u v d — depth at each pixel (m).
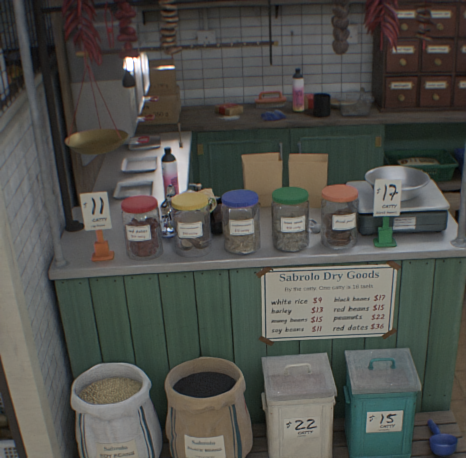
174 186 2.617
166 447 2.546
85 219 2.268
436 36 3.469
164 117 3.558
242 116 3.645
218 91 3.825
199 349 2.486
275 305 2.417
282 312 2.433
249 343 2.488
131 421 2.298
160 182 2.983
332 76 3.825
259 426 2.629
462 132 4.006
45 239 2.311
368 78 3.843
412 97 3.624
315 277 2.373
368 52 3.769
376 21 1.932
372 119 3.576
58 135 2.361
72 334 2.419
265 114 3.586
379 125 3.609
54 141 2.366
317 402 2.302
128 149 3.341
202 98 3.839
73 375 2.504
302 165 2.542
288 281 2.374
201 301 2.391
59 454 2.330
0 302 1.962
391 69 3.543
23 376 2.093
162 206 2.399
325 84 3.845
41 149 2.099
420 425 2.617
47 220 2.347
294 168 2.550
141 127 3.547
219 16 3.621
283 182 3.734
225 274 2.346
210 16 3.618
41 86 2.370
